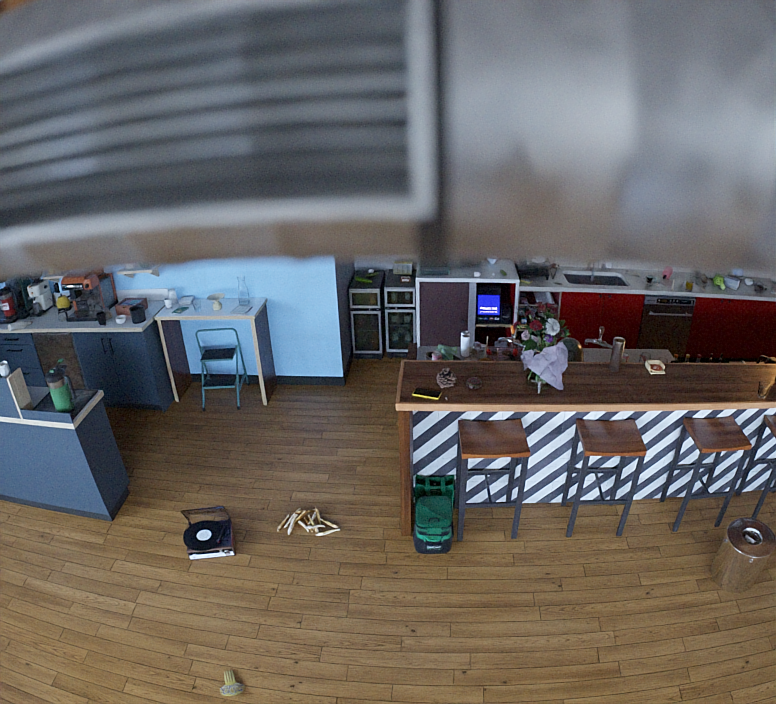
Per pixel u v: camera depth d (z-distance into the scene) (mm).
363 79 290
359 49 282
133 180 326
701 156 315
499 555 3497
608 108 307
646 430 3562
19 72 326
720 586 2989
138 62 319
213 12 277
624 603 3026
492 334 6111
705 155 314
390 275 5832
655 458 3666
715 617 2796
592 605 3049
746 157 310
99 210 367
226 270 5026
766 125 294
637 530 3572
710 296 5159
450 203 366
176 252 433
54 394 3298
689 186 332
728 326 5314
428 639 2936
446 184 347
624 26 286
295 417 5020
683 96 297
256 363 5463
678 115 303
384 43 285
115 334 4727
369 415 5020
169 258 449
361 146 321
